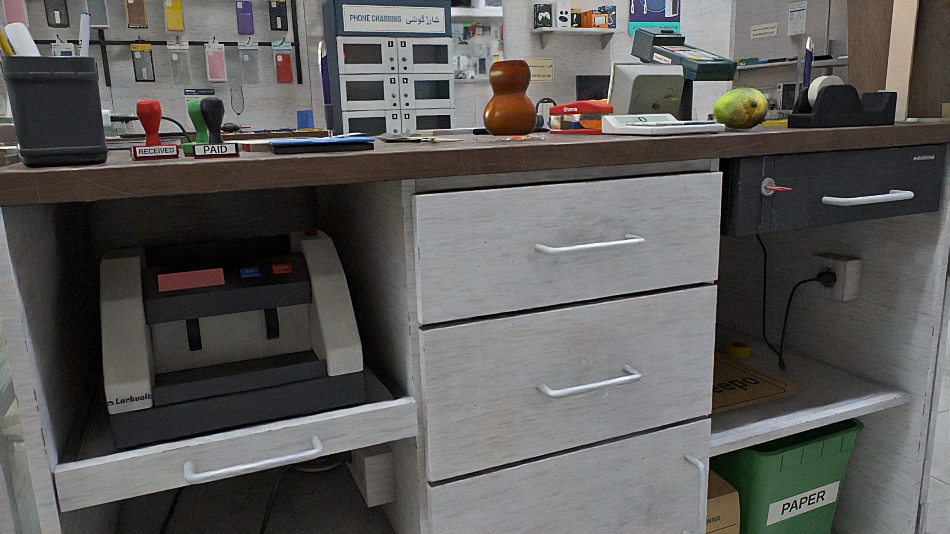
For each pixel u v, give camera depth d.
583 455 0.910
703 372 0.966
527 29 4.335
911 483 1.220
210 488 1.115
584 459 0.912
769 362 1.364
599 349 0.887
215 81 3.597
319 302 0.821
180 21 3.485
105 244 1.141
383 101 3.746
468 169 0.766
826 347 1.352
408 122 3.823
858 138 0.996
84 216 1.084
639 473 0.955
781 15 6.883
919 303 1.168
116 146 1.081
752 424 1.101
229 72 3.705
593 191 0.838
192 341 0.812
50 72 0.630
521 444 0.867
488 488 0.860
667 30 1.236
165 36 3.553
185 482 0.710
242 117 3.774
